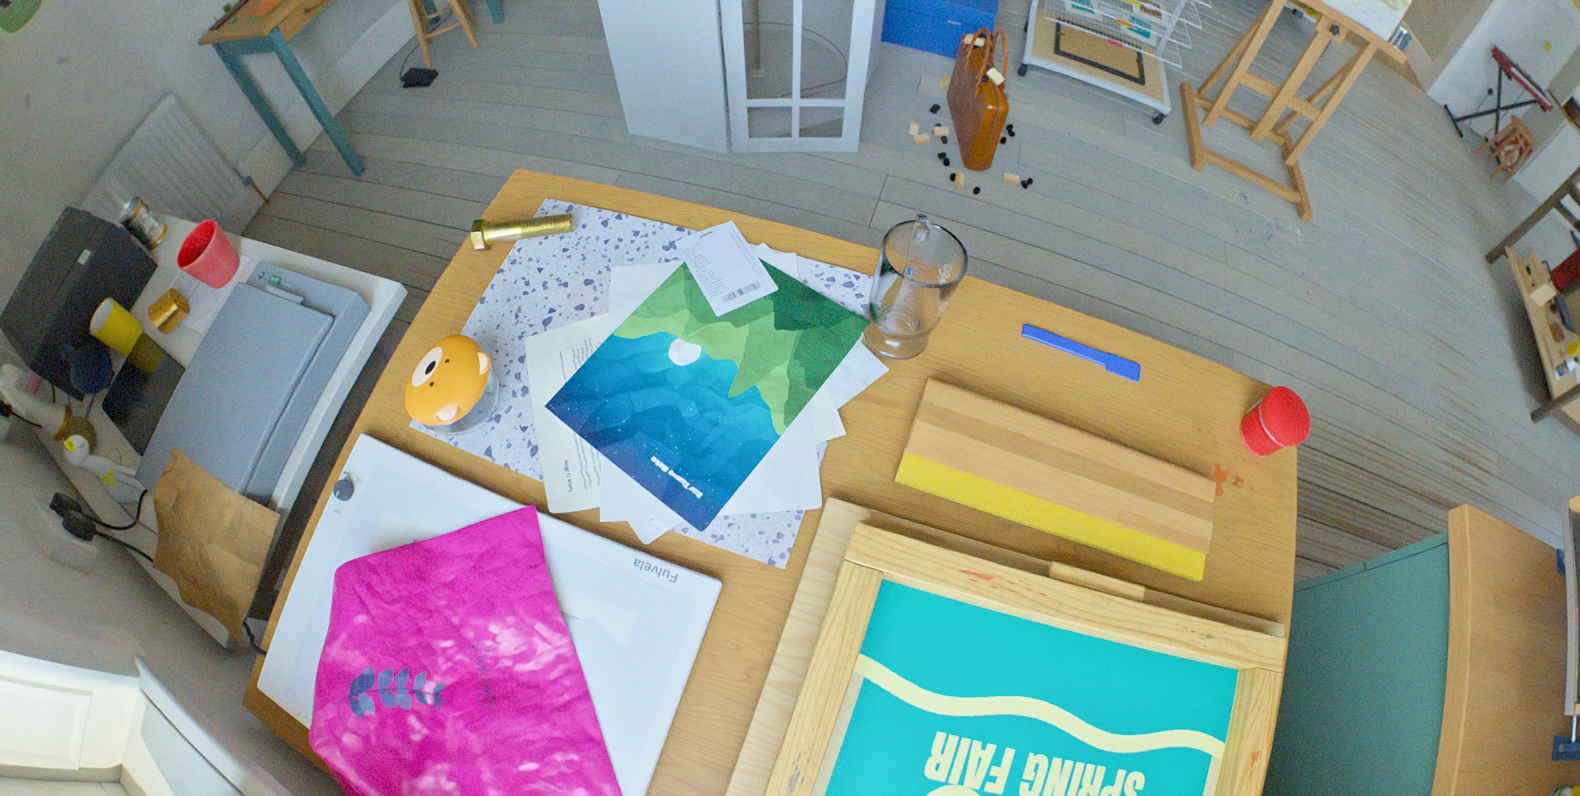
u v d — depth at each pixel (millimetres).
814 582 545
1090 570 565
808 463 604
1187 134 2050
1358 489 1461
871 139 1949
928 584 510
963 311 683
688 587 544
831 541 560
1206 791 448
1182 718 481
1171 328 1674
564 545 556
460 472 599
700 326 664
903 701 498
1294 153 1921
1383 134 2281
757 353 651
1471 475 1470
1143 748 471
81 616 391
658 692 504
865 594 505
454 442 609
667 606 536
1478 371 1662
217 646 627
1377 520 1417
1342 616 737
